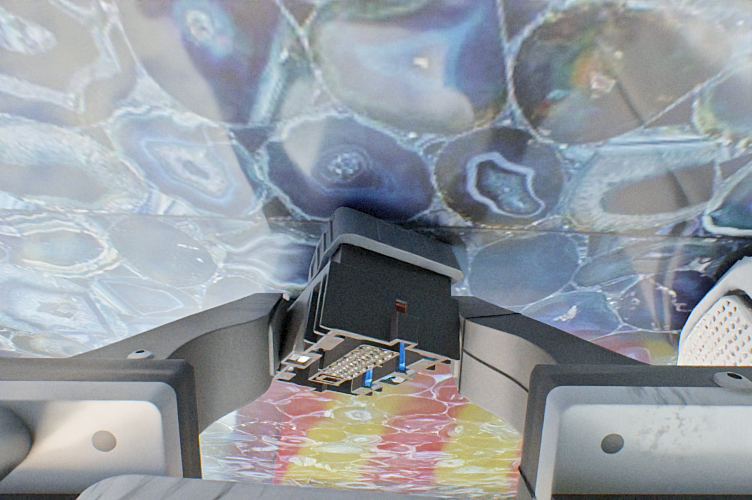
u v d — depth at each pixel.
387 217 0.113
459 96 0.084
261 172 0.102
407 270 0.109
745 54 0.075
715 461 0.053
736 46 0.074
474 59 0.078
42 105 0.088
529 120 0.088
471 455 0.348
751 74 0.078
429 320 0.104
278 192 0.107
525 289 0.140
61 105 0.088
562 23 0.072
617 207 0.108
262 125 0.091
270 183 0.105
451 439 0.307
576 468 0.052
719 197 0.104
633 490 0.053
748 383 0.054
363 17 0.072
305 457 0.375
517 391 0.096
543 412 0.056
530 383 0.060
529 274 0.133
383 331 0.096
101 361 0.057
